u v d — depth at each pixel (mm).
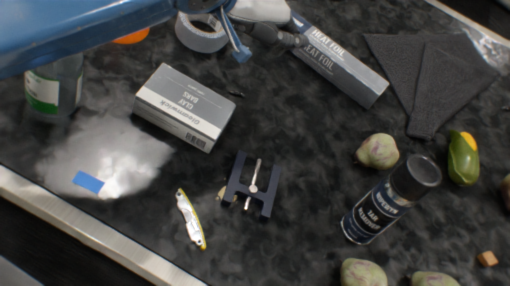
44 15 607
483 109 1287
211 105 933
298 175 972
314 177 983
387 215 841
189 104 917
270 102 1058
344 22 1307
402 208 819
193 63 1047
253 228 873
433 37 1391
